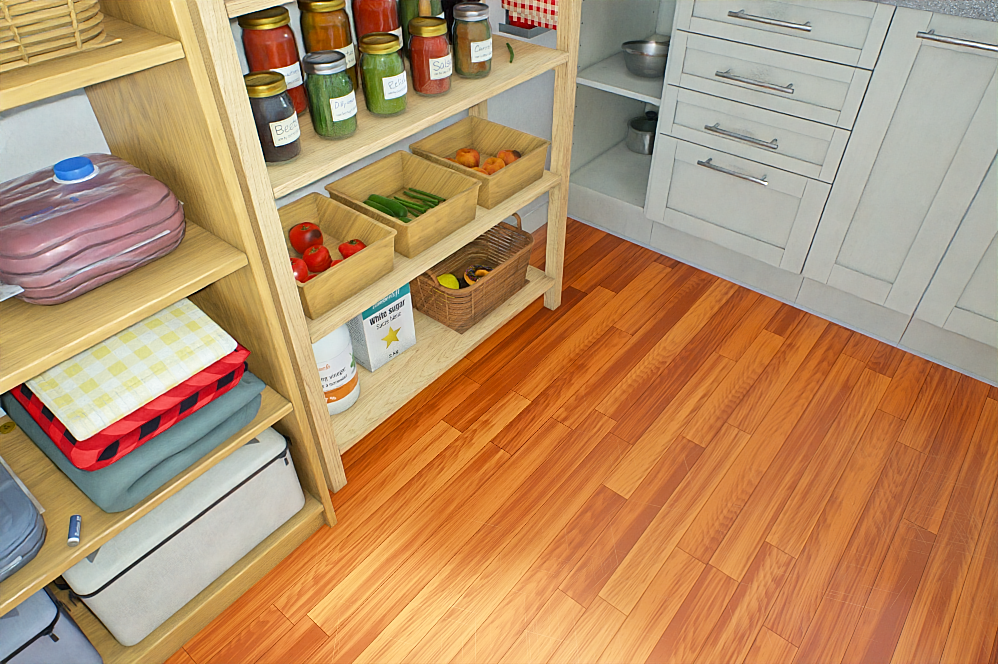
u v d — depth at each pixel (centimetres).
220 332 104.2
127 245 89.6
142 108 94.9
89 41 75.4
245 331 115.1
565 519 145.9
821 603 131.0
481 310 176.3
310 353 126.0
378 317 156.7
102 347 99.1
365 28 131.9
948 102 145.3
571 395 174.3
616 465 156.9
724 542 141.3
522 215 225.7
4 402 110.6
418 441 162.9
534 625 128.1
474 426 166.4
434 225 144.0
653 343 189.4
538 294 188.8
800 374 179.5
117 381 95.4
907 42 143.8
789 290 200.0
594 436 163.7
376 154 161.9
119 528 100.4
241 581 131.2
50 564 95.0
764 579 134.9
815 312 198.0
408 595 132.9
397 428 166.1
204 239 100.5
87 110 108.2
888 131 155.8
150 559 110.2
